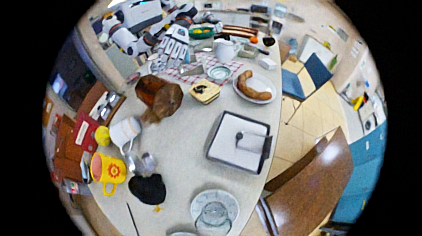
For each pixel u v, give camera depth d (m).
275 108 0.313
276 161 0.908
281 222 0.334
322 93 1.352
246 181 0.223
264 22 1.580
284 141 0.994
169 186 0.221
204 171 0.239
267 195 0.457
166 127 0.294
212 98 0.309
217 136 0.254
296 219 0.319
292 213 0.349
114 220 0.136
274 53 0.505
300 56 1.668
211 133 0.282
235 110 0.312
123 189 0.204
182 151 0.262
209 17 0.409
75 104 1.073
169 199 0.205
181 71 0.363
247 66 0.418
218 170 0.239
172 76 0.399
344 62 0.830
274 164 0.897
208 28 0.625
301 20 0.970
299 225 0.288
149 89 0.227
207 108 0.318
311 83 1.461
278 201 0.404
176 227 0.168
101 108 0.277
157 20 0.387
